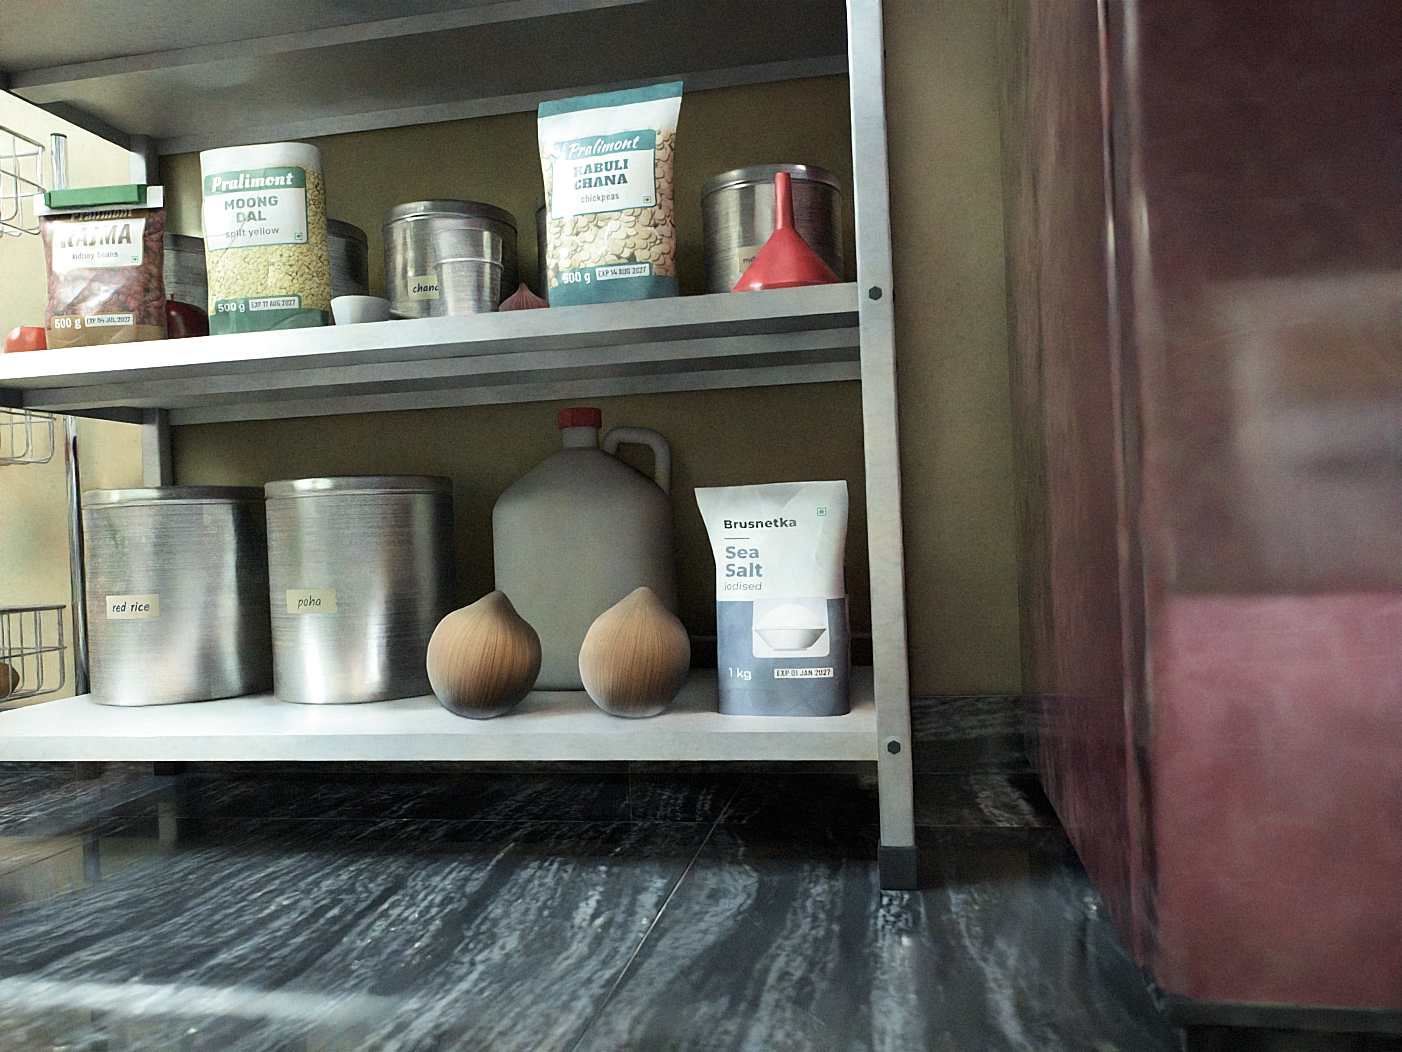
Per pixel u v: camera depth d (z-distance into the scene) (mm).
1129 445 518
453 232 908
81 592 1316
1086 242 610
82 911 827
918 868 794
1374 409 470
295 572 1054
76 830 1073
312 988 665
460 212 1081
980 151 1155
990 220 1155
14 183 1261
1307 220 474
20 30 1041
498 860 915
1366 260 470
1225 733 484
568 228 886
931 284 1167
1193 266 483
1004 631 1159
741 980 652
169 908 826
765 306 813
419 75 1181
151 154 1320
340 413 1289
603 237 876
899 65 1170
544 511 1070
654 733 834
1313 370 475
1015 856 869
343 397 1288
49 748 935
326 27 1062
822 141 1186
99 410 1245
